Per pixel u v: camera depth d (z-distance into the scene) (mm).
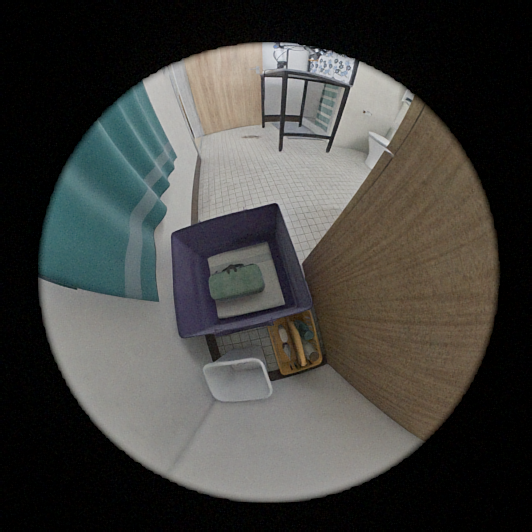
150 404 134
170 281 435
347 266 291
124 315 193
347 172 980
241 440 178
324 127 1015
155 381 197
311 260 511
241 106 882
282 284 724
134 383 133
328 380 409
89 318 90
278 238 661
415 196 83
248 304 657
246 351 558
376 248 187
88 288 75
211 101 674
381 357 192
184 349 388
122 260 165
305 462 79
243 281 553
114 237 141
